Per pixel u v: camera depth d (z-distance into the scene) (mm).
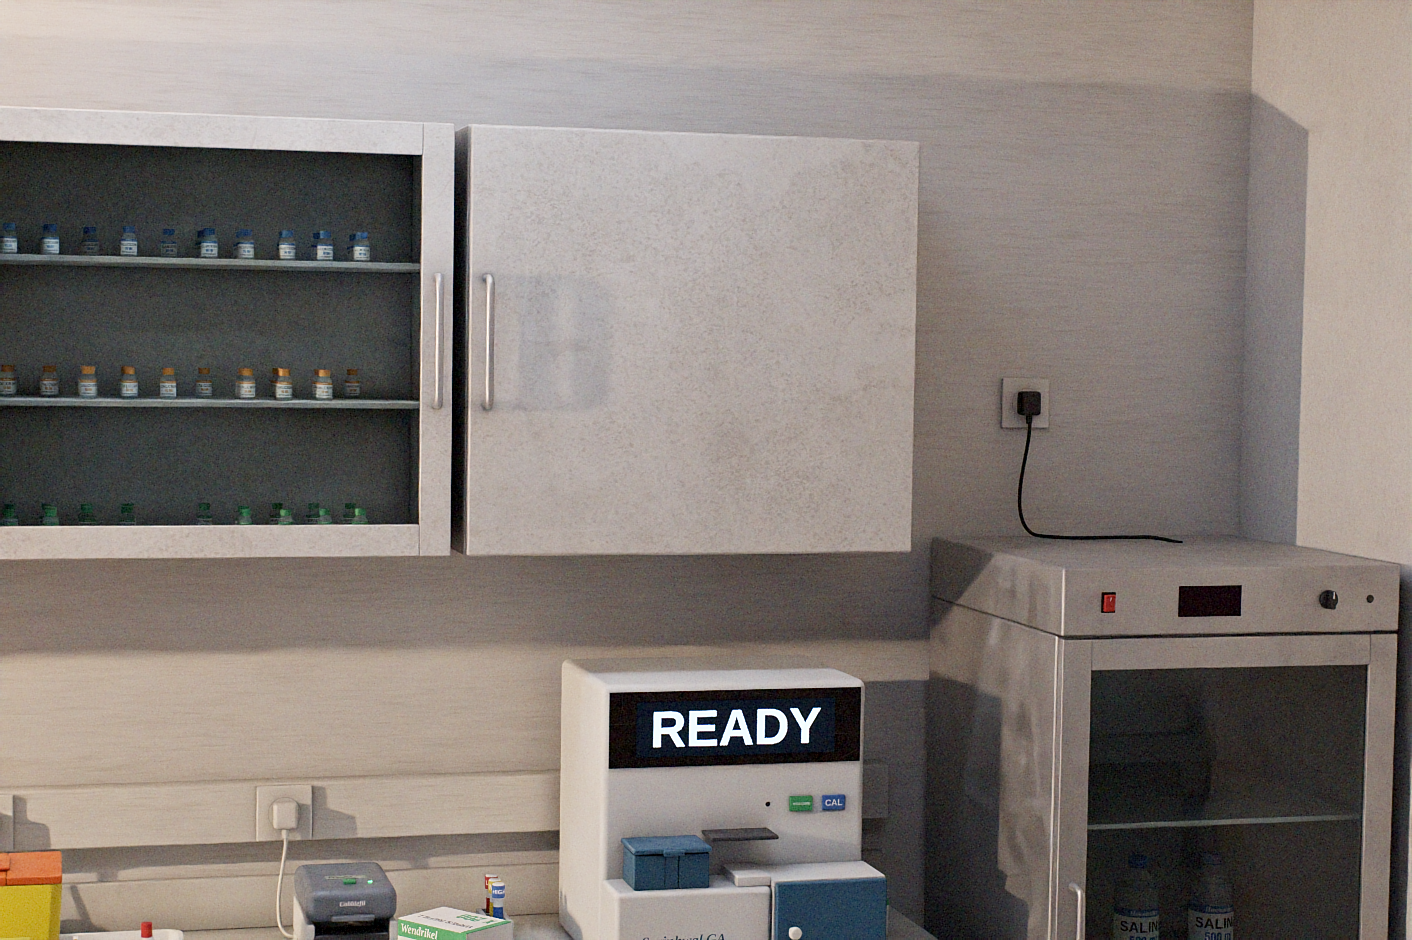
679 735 3510
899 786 4023
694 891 3432
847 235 3596
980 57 3982
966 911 3825
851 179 3592
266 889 3742
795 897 3453
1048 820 3510
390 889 3469
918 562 4007
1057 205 4032
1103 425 4078
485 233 3456
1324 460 3874
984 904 3751
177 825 3671
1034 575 3561
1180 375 4109
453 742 3824
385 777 3770
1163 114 4072
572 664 3710
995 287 4013
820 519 3612
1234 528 4152
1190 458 4123
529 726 3854
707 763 3524
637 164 3507
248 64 3679
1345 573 3574
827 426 3606
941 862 3932
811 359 3593
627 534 3537
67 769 3673
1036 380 4032
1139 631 3494
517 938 3704
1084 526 4080
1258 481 4086
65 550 3333
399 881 3795
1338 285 3832
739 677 3586
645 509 3541
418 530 3457
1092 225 4051
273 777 3754
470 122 3771
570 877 3695
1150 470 4105
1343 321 3817
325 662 3764
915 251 3625
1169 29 4065
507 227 3463
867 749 4004
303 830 3712
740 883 3456
